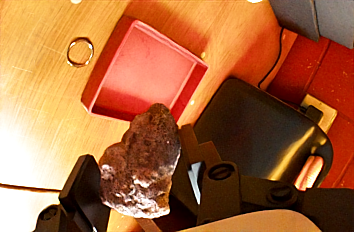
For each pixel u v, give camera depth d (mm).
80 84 264
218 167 83
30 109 232
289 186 67
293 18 421
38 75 221
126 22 243
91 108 256
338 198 56
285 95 595
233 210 60
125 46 275
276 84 616
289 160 360
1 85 195
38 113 242
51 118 257
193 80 371
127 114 327
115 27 257
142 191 97
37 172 275
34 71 216
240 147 394
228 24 383
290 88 591
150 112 112
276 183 71
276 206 62
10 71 196
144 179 96
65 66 239
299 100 569
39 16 191
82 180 99
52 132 267
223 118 428
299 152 360
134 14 264
